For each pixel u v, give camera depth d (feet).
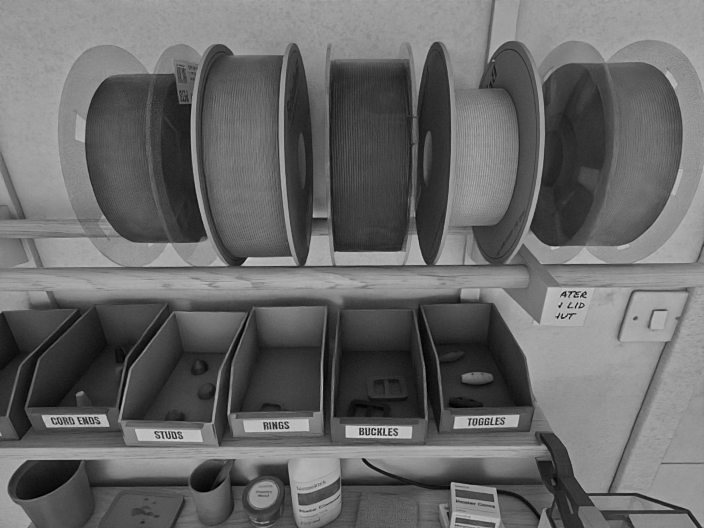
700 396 2.254
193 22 1.489
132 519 2.262
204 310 2.012
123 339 1.979
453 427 1.514
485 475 2.518
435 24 1.491
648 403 2.213
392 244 1.198
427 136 1.336
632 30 1.498
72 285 1.225
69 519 2.177
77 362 1.772
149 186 1.083
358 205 1.074
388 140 1.020
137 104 1.075
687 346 2.029
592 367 2.159
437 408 1.538
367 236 1.155
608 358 2.133
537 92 0.990
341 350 1.912
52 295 1.964
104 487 2.477
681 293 1.939
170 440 1.473
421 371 1.537
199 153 1.005
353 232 1.139
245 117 1.011
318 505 2.168
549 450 1.420
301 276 1.219
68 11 1.474
